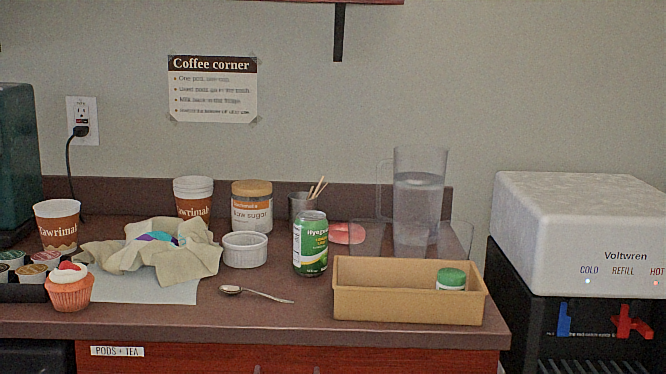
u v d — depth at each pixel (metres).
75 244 1.311
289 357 1.059
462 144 1.514
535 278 1.198
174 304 1.095
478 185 1.540
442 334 1.030
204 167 1.530
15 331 1.030
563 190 1.331
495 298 1.453
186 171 1.532
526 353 1.235
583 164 1.526
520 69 1.467
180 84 1.477
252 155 1.522
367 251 1.358
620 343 1.367
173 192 1.527
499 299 1.421
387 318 1.051
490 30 1.445
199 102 1.488
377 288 1.035
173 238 1.274
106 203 1.534
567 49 1.455
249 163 1.527
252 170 1.532
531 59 1.461
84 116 1.491
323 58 1.462
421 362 1.061
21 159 1.341
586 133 1.506
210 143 1.514
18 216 1.335
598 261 1.183
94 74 1.472
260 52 1.458
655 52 1.457
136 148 1.518
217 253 1.223
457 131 1.506
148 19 1.440
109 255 1.261
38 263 1.146
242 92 1.482
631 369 1.337
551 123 1.500
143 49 1.457
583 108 1.491
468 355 1.057
